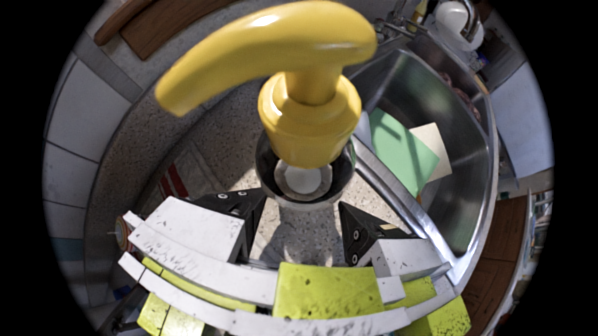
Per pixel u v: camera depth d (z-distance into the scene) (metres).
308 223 0.160
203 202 0.063
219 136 0.189
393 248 0.054
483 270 0.326
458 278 0.117
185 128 0.184
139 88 0.091
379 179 0.166
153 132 0.138
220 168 0.177
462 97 0.223
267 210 0.164
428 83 0.257
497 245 0.311
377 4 0.198
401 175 0.304
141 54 0.062
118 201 0.125
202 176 0.171
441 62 0.331
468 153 0.251
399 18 0.176
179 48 0.101
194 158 0.178
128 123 0.095
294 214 0.163
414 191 0.287
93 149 0.062
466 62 0.250
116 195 0.118
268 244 0.152
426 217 0.152
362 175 0.168
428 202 0.332
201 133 0.191
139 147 0.128
